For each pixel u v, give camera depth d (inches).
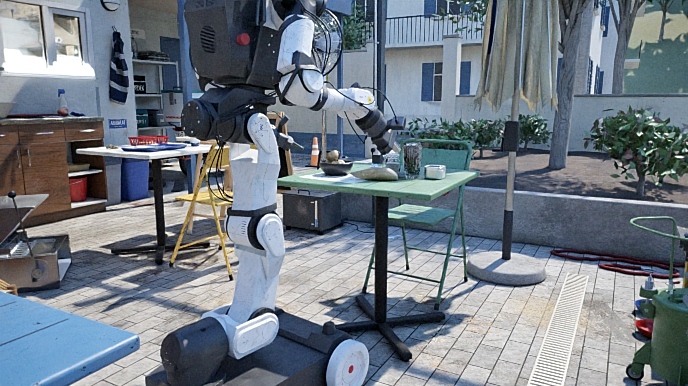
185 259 135.00
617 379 77.82
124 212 190.56
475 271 121.35
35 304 33.03
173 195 224.07
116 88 209.53
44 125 167.72
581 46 334.99
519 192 149.96
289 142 85.42
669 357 71.15
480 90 116.54
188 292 112.05
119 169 204.57
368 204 173.55
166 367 61.43
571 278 121.06
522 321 97.77
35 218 170.56
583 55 335.62
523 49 109.27
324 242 151.08
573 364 82.09
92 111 204.41
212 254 139.33
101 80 206.70
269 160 66.53
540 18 107.43
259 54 61.55
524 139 293.95
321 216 157.38
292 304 105.53
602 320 98.41
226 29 58.39
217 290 113.21
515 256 127.05
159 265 130.15
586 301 107.48
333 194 161.65
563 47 223.34
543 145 309.92
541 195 146.01
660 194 162.53
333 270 126.45
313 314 100.66
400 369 80.31
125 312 101.64
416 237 156.72
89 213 187.59
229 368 67.73
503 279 116.61
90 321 30.50
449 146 179.76
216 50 60.40
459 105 330.91
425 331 93.42
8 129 158.21
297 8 57.64
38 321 30.52
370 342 89.15
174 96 252.01
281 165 181.02
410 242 151.25
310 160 352.26
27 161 163.99
